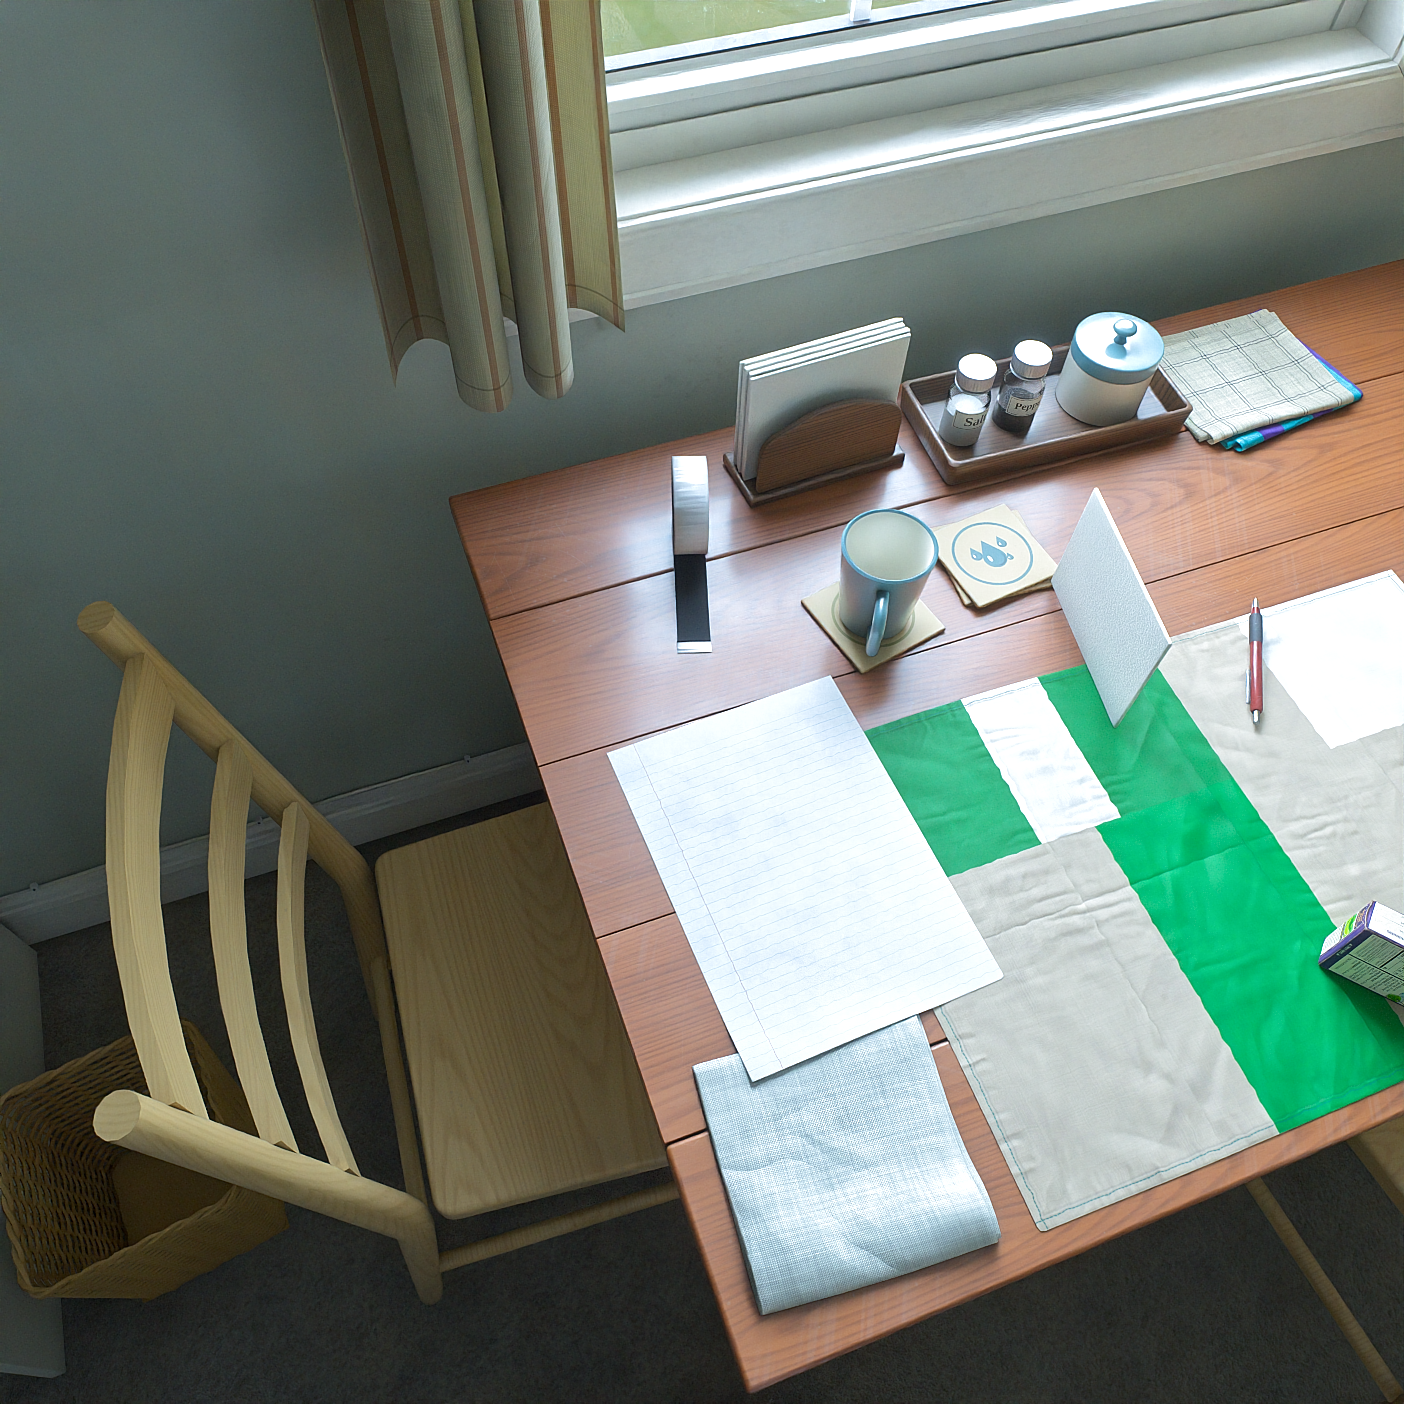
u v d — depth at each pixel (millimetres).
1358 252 1462
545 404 1198
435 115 750
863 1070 845
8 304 921
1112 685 1000
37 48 787
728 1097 833
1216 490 1163
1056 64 1161
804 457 1116
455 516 1128
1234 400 1220
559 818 955
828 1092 837
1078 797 974
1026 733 1006
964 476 1150
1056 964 895
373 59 812
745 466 1125
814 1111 830
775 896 921
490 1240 1304
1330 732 1012
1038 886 930
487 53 744
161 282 950
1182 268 1371
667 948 897
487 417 1185
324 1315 1418
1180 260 1358
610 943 899
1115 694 997
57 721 1328
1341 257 1458
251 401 1072
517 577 1088
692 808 962
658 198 1066
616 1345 1407
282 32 831
